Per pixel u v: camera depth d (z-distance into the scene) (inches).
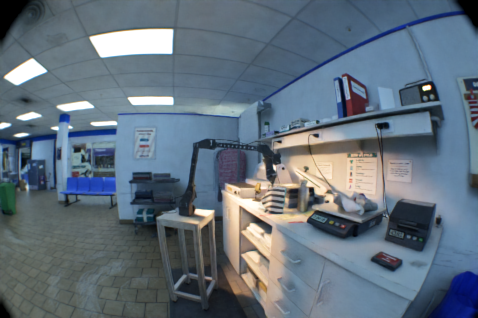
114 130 248.96
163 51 73.96
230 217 69.01
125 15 38.51
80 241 67.85
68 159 211.57
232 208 66.24
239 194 61.33
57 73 52.70
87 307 27.13
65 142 132.27
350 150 46.34
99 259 58.21
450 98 14.08
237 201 59.29
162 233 43.14
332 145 53.37
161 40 63.76
